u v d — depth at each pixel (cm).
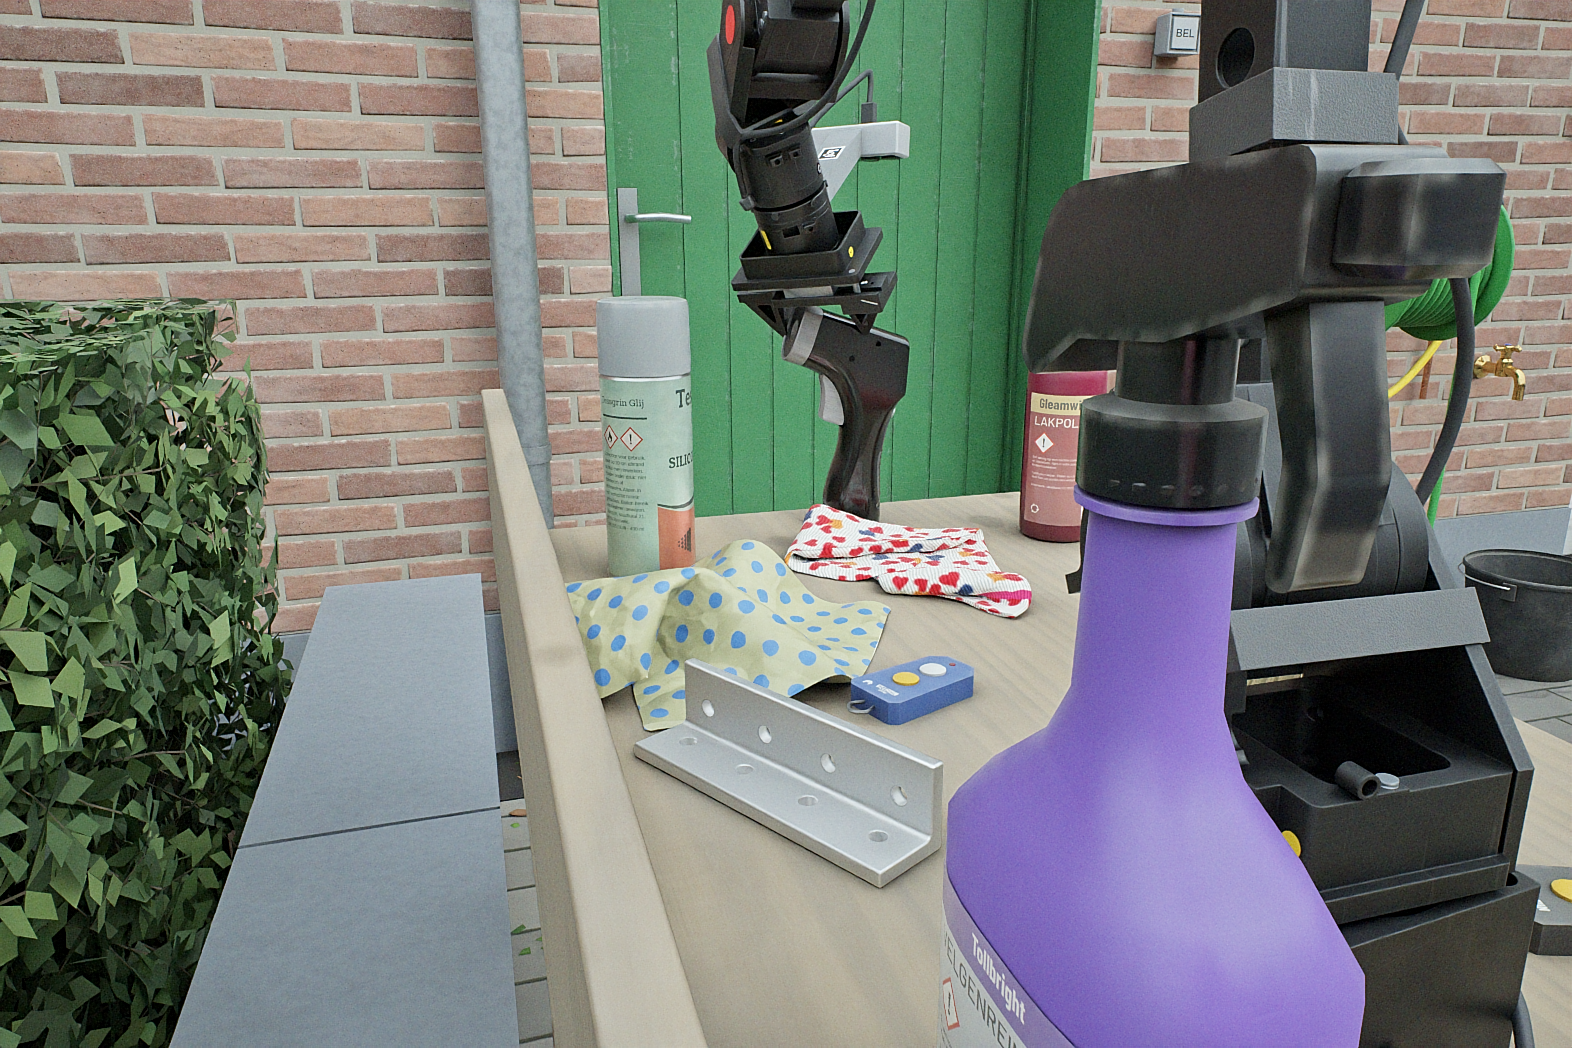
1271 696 35.7
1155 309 19.6
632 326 72.4
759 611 59.6
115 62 173.7
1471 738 31.9
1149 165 229.9
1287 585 17.7
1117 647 21.5
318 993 82.2
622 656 57.2
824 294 81.8
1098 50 219.7
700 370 239.1
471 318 198.6
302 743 120.9
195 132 179.1
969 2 235.3
